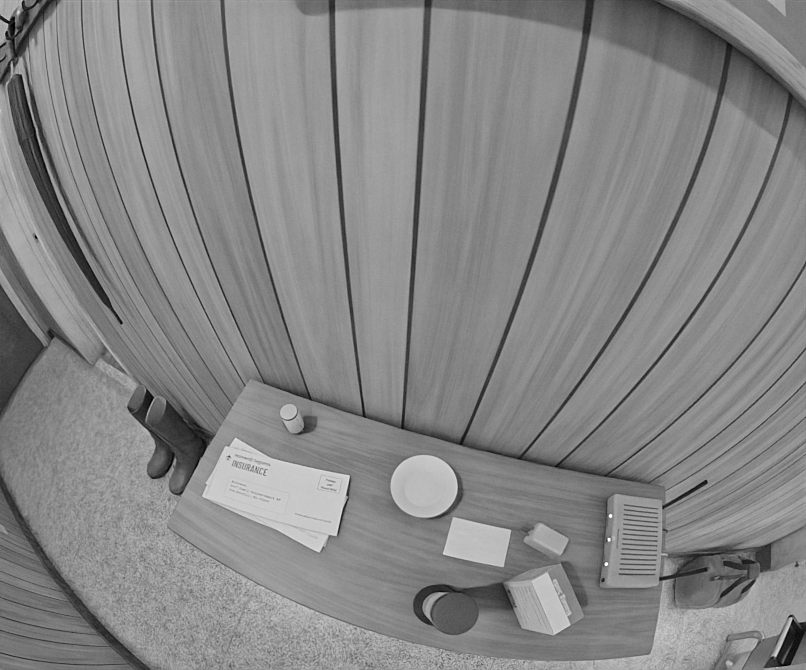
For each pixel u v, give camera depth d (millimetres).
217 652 731
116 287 610
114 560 869
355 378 537
